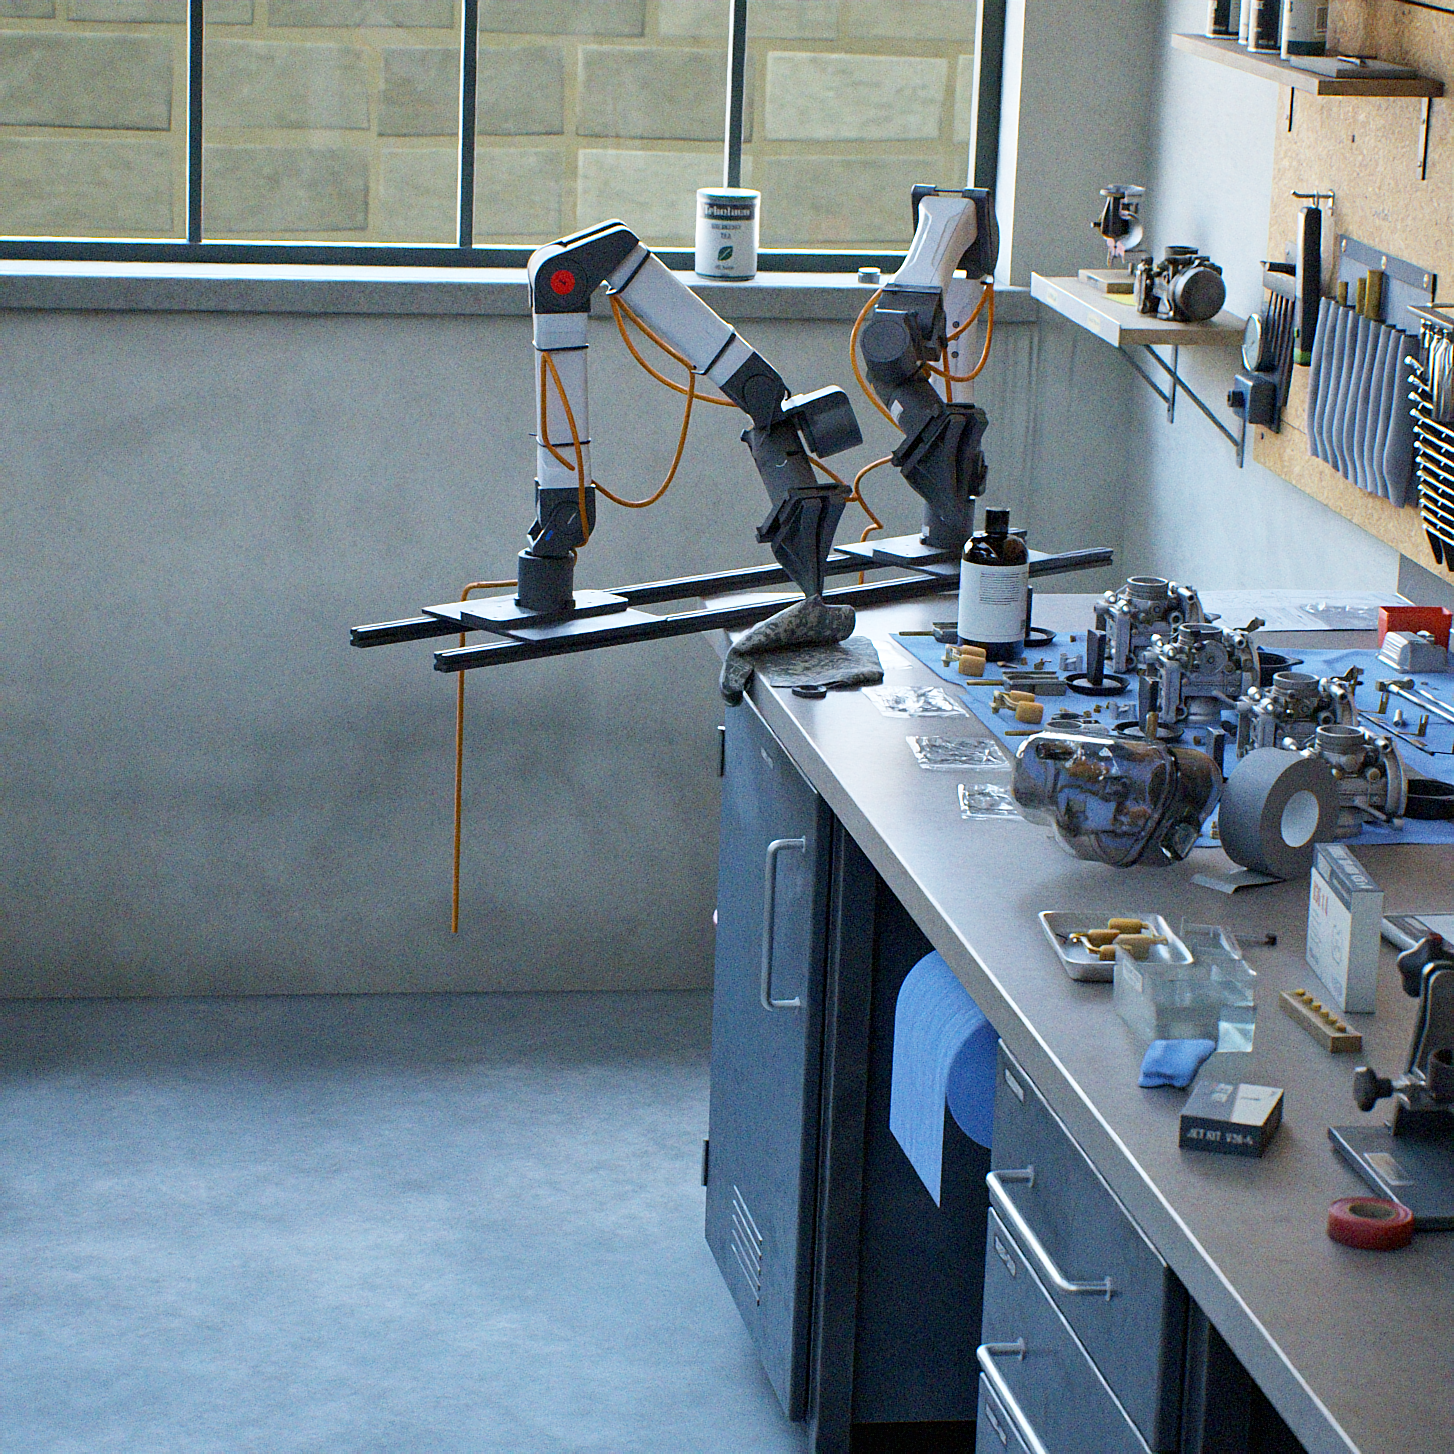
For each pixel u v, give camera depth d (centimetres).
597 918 661.5
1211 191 613.4
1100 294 616.9
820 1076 468.4
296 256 642.5
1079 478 656.8
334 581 642.7
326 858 652.6
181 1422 496.5
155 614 639.7
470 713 650.7
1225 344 587.7
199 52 633.7
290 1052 629.2
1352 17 539.5
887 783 428.2
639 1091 617.4
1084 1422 349.0
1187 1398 327.4
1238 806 395.8
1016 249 646.9
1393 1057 347.7
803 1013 466.7
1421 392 502.6
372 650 646.1
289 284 628.3
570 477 480.4
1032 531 657.7
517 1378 512.5
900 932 464.3
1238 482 600.4
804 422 484.6
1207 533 615.5
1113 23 641.1
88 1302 531.5
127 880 648.6
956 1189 472.3
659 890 662.0
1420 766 442.7
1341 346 534.9
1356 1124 331.1
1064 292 613.8
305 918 654.3
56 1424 494.8
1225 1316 297.2
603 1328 528.8
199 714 644.3
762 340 644.1
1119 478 657.8
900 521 654.1
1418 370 505.8
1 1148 584.8
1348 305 536.6
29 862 645.6
